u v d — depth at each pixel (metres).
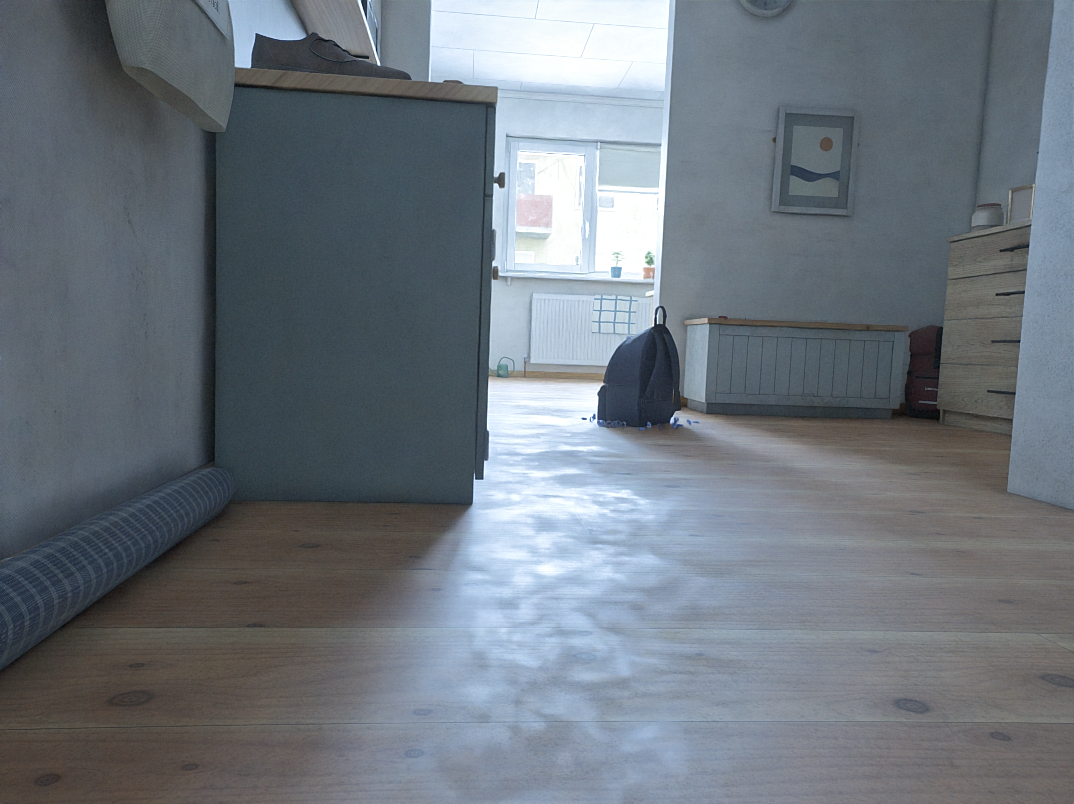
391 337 1.322
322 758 0.527
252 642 0.719
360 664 0.679
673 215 3.797
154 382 1.110
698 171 3.790
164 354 1.143
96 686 0.622
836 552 1.130
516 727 0.578
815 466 1.990
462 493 1.355
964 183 3.914
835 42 3.799
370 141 1.293
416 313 1.322
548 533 1.172
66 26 0.852
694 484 1.651
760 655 0.734
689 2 3.721
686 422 3.058
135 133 1.027
